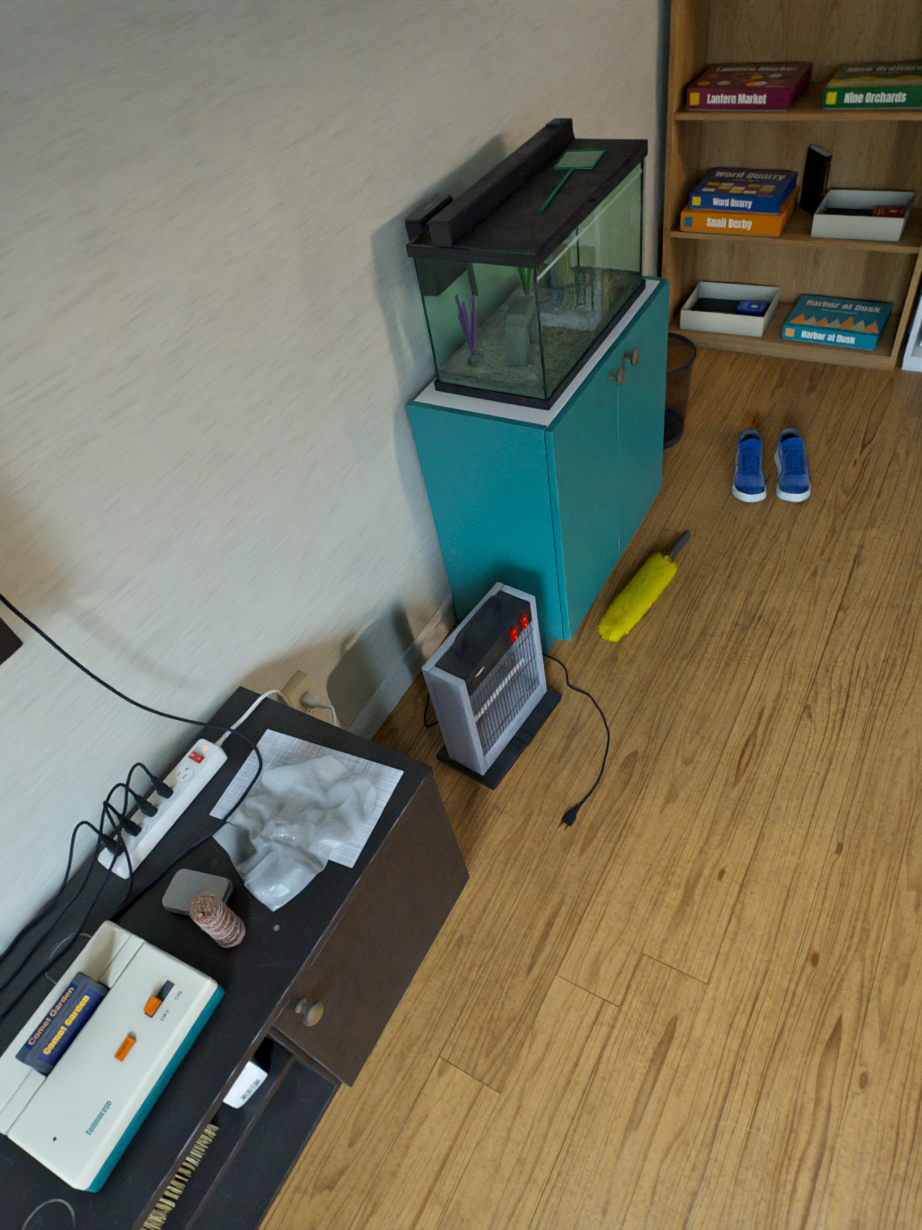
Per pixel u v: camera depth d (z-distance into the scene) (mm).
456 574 1969
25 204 903
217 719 1368
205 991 1001
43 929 1152
